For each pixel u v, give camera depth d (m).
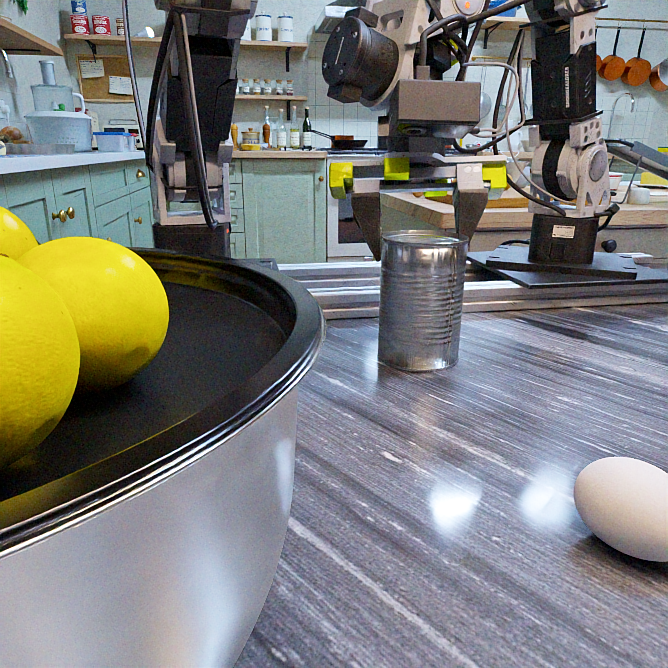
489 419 0.390
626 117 4.161
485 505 0.296
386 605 0.231
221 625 0.125
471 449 0.351
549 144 0.672
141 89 3.575
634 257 0.821
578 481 0.268
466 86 0.419
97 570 0.090
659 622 0.223
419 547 0.264
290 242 3.488
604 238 1.407
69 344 0.110
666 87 3.987
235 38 0.460
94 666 0.095
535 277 0.658
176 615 0.109
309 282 0.739
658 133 4.249
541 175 0.682
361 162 0.503
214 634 0.123
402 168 0.485
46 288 0.110
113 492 0.080
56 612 0.086
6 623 0.081
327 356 0.505
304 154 3.285
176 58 0.459
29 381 0.099
